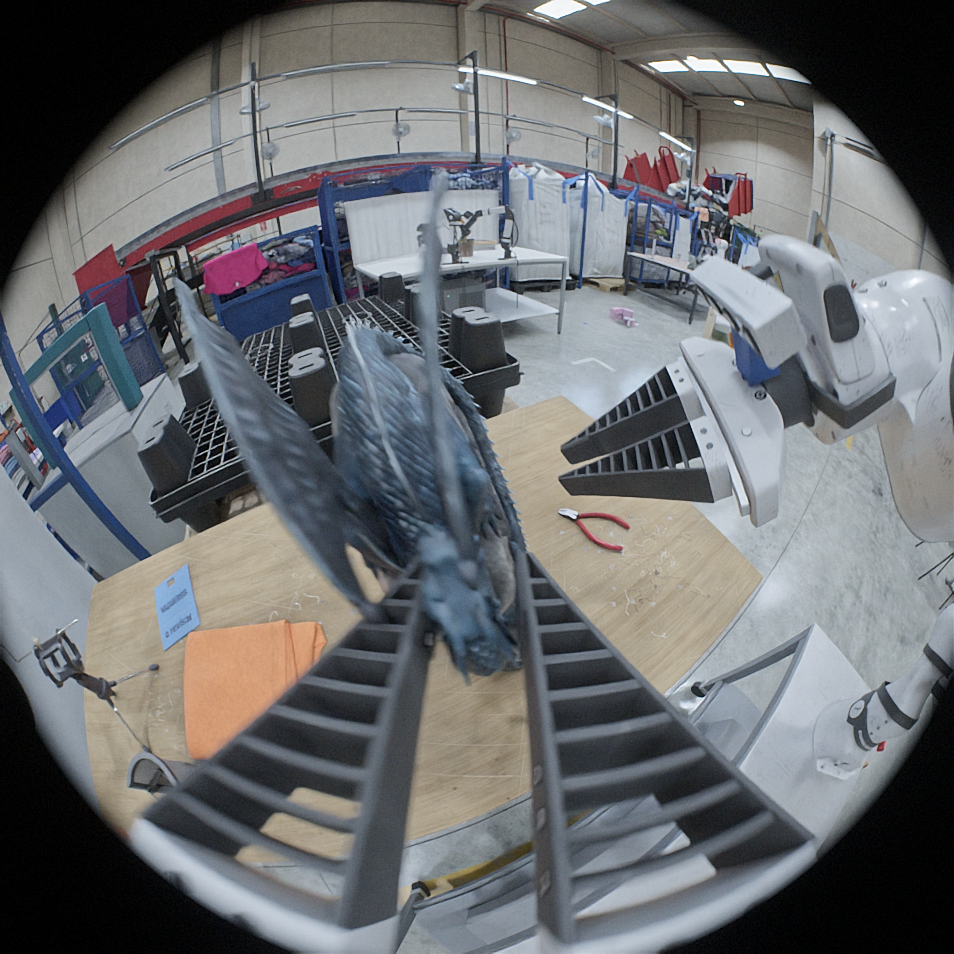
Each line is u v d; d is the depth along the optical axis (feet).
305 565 1.516
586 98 10.099
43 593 0.900
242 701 0.922
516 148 22.719
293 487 0.175
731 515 4.598
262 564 1.505
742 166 21.725
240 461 1.984
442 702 1.079
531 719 0.184
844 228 9.719
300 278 8.339
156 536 3.502
